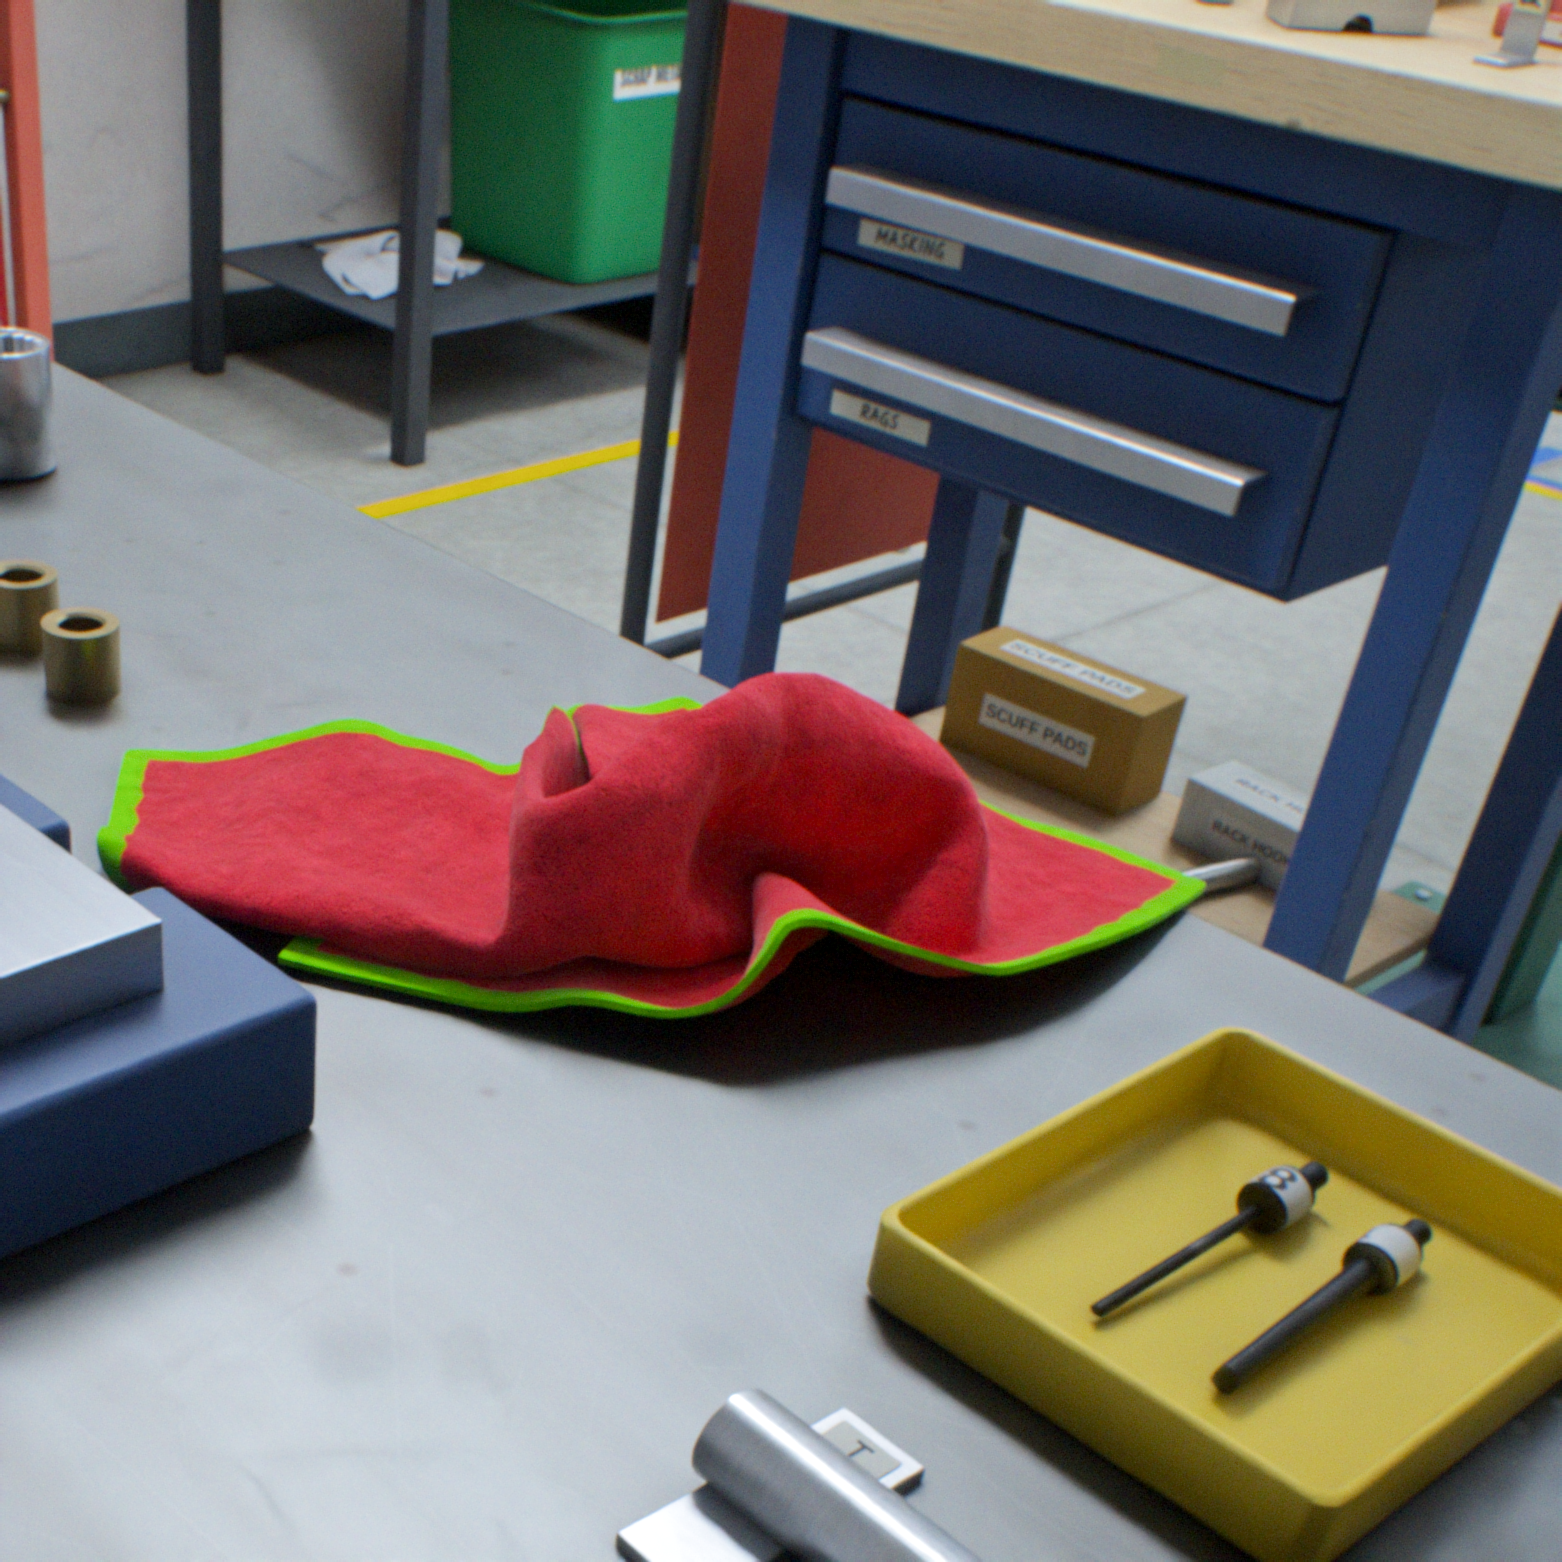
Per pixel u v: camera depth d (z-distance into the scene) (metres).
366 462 3.327
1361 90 1.319
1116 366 1.570
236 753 0.592
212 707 0.626
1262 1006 0.523
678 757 0.496
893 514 2.186
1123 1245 0.441
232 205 3.576
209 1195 0.445
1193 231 1.489
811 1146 0.469
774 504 1.858
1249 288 1.439
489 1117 0.472
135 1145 0.431
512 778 0.588
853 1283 0.432
